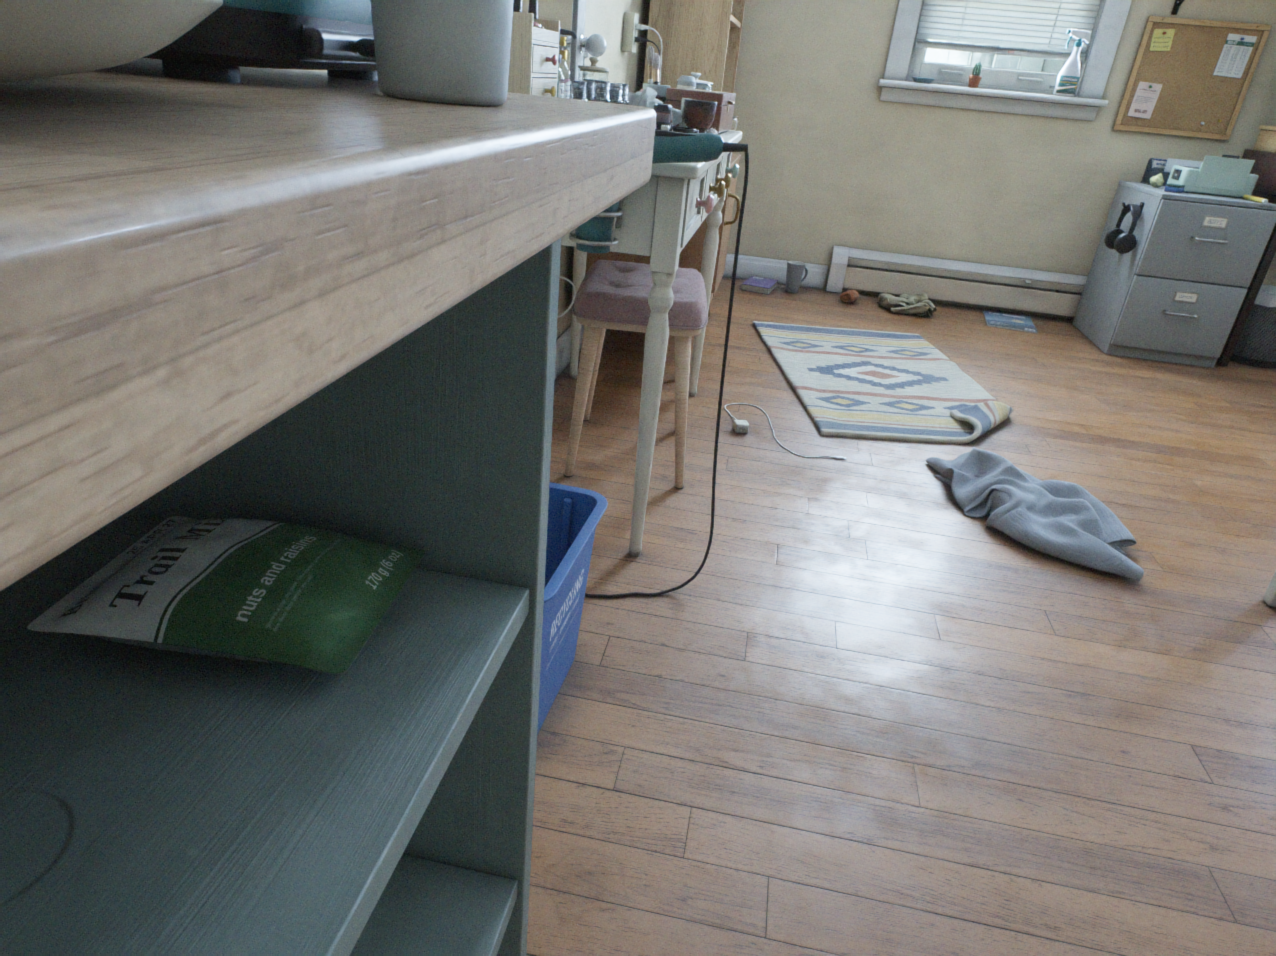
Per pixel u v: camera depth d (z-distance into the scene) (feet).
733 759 3.952
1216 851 3.723
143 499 0.310
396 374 1.440
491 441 1.461
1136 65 11.275
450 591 1.542
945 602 5.344
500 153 0.621
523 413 1.427
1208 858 3.684
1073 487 6.526
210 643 1.244
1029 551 6.055
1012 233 12.459
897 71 11.798
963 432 8.020
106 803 1.064
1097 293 11.803
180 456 0.323
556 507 4.259
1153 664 4.944
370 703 1.263
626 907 3.211
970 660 4.816
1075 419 8.720
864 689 4.498
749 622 4.956
